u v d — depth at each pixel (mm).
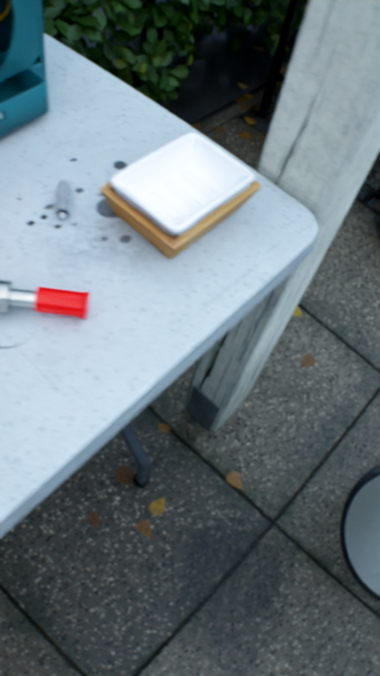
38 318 434
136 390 414
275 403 1248
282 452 1188
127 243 486
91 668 906
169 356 433
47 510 1050
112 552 1027
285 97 486
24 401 396
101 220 496
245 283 481
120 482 1101
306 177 533
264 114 1787
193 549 1053
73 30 1187
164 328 446
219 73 1910
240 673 936
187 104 1778
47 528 1032
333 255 1512
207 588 1016
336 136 475
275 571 1049
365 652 981
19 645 908
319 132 486
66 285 454
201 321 454
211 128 1731
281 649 969
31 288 448
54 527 1035
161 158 488
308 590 1036
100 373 417
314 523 1113
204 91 1833
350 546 1058
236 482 1136
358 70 414
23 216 487
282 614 1005
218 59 1963
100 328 437
